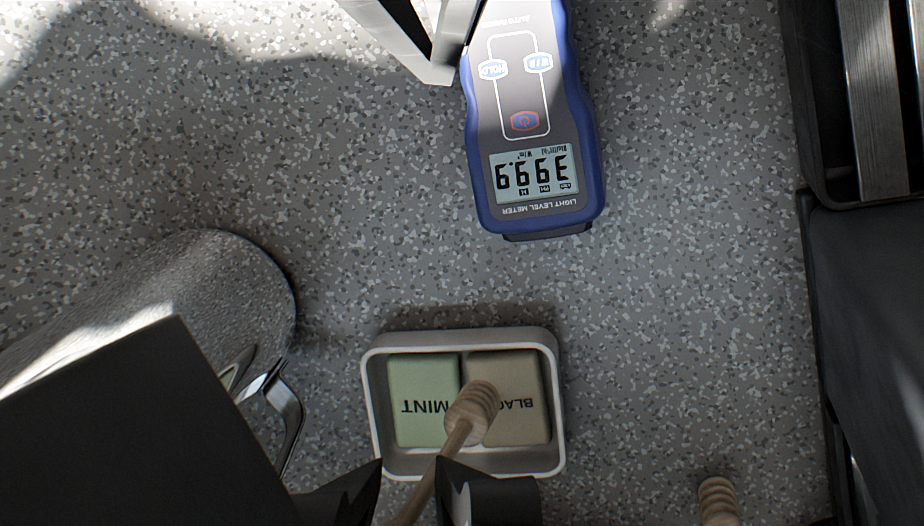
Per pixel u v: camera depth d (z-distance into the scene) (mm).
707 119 333
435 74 237
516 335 337
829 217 300
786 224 339
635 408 354
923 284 237
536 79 298
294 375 357
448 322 351
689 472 359
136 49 336
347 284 350
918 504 205
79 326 267
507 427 345
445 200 342
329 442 362
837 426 321
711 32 328
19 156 345
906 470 211
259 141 341
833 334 292
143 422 55
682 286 345
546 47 296
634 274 345
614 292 346
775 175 336
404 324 352
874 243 270
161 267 301
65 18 335
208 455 59
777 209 338
